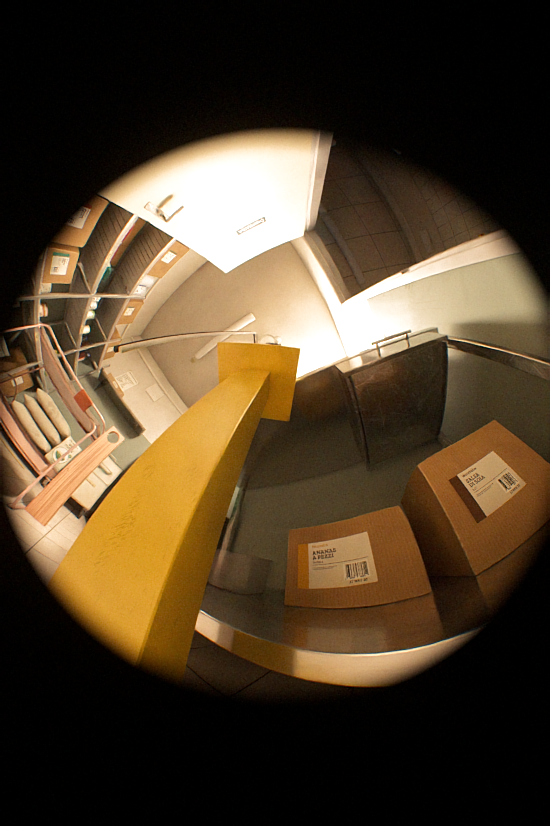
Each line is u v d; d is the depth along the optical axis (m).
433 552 0.157
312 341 2.092
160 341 0.092
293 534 0.315
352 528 0.257
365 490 0.636
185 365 2.395
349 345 1.780
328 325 1.932
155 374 2.294
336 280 1.105
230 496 0.191
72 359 0.674
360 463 0.781
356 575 0.168
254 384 0.338
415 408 0.453
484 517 0.086
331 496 0.709
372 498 0.582
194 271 1.451
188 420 0.192
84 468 0.351
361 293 0.799
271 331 2.050
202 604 0.096
